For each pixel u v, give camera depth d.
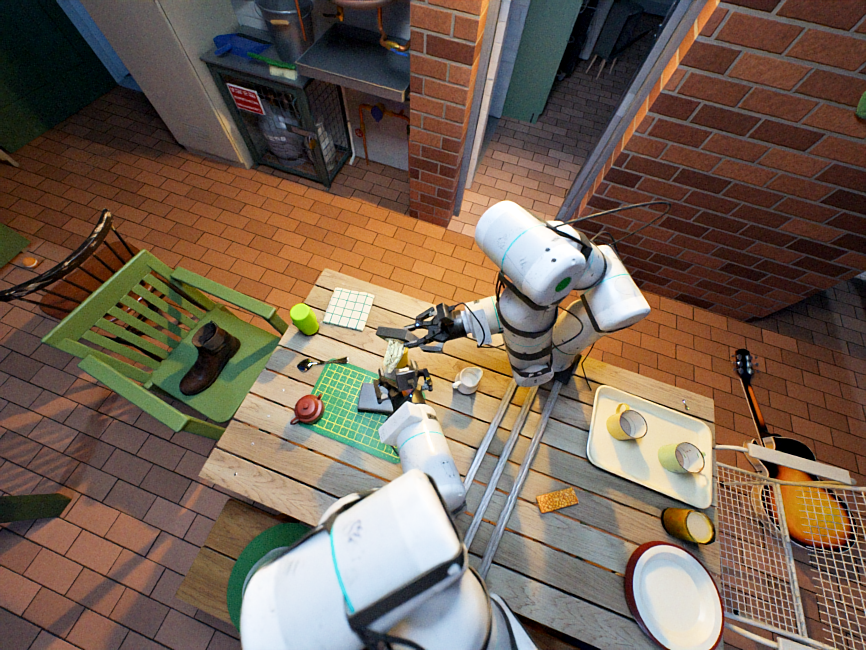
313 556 0.269
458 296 2.092
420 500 0.276
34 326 1.852
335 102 2.268
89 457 1.582
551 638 1.038
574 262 0.460
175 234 2.180
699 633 0.804
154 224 2.207
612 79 3.303
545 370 0.765
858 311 2.214
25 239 2.027
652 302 2.153
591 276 0.675
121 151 2.487
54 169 2.371
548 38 2.371
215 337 1.261
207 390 1.342
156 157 2.479
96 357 1.140
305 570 0.262
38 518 1.388
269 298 2.011
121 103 2.728
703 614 0.825
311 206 2.352
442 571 0.259
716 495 0.978
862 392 1.955
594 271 0.668
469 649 0.302
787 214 1.483
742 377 1.930
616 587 0.867
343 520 0.290
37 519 1.464
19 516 1.315
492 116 3.026
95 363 1.123
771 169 1.355
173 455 1.606
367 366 1.093
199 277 1.295
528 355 0.695
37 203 2.229
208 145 2.348
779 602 1.482
